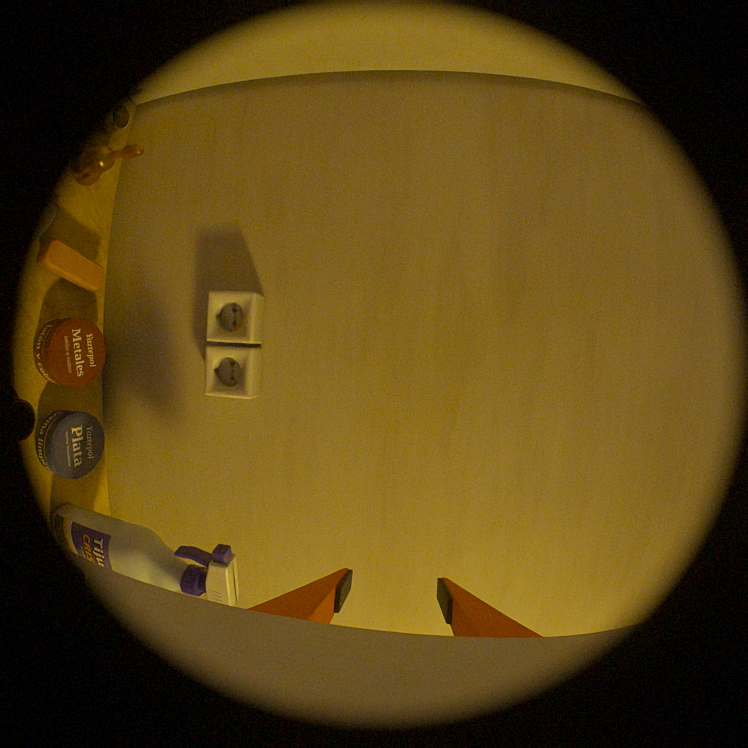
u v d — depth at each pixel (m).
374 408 0.420
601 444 0.398
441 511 0.419
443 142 0.397
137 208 0.437
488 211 0.397
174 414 0.445
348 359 0.420
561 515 0.406
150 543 0.337
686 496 0.389
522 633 0.070
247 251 0.425
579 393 0.397
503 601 0.417
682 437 0.387
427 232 0.404
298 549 0.438
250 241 0.424
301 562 0.439
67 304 0.368
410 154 0.401
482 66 0.361
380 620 0.433
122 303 0.445
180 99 0.424
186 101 0.424
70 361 0.345
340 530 0.431
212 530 0.448
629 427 0.393
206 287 0.432
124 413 0.452
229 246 0.427
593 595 0.406
